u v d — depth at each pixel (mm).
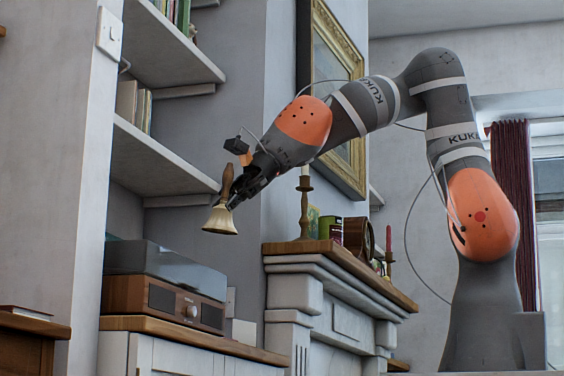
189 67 2635
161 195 2688
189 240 2652
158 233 2690
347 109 2244
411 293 4589
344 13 3699
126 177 2510
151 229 2700
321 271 2604
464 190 2176
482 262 2215
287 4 2976
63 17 1808
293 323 2545
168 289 1841
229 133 2702
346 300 3081
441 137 2273
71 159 1713
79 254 1670
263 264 2599
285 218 2812
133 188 2619
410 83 2350
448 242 4597
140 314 1758
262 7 2779
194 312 1920
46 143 1741
